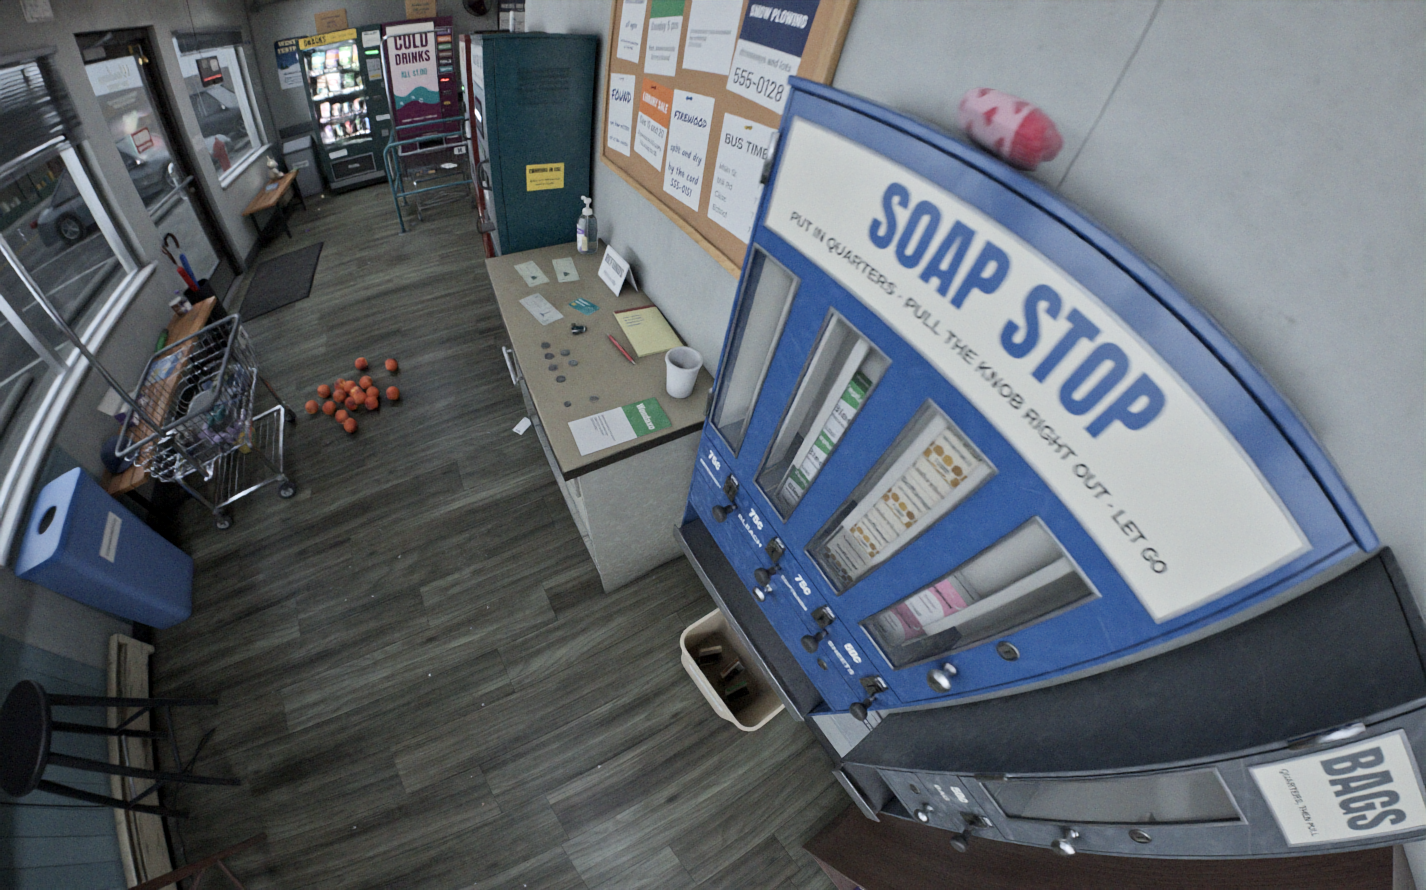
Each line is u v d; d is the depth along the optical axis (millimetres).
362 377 1711
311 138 2622
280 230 2327
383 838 725
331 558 1226
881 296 344
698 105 666
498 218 1144
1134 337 186
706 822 1055
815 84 295
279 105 2224
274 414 1488
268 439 1401
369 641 1107
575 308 1078
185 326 1138
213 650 801
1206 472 166
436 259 2569
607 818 999
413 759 928
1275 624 191
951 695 424
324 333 1898
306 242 2445
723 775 1169
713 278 868
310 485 1362
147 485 880
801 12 410
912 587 432
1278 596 201
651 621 1466
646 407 911
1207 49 131
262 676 854
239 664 831
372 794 801
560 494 1700
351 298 2134
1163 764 200
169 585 745
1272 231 155
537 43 787
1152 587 208
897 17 333
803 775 1210
